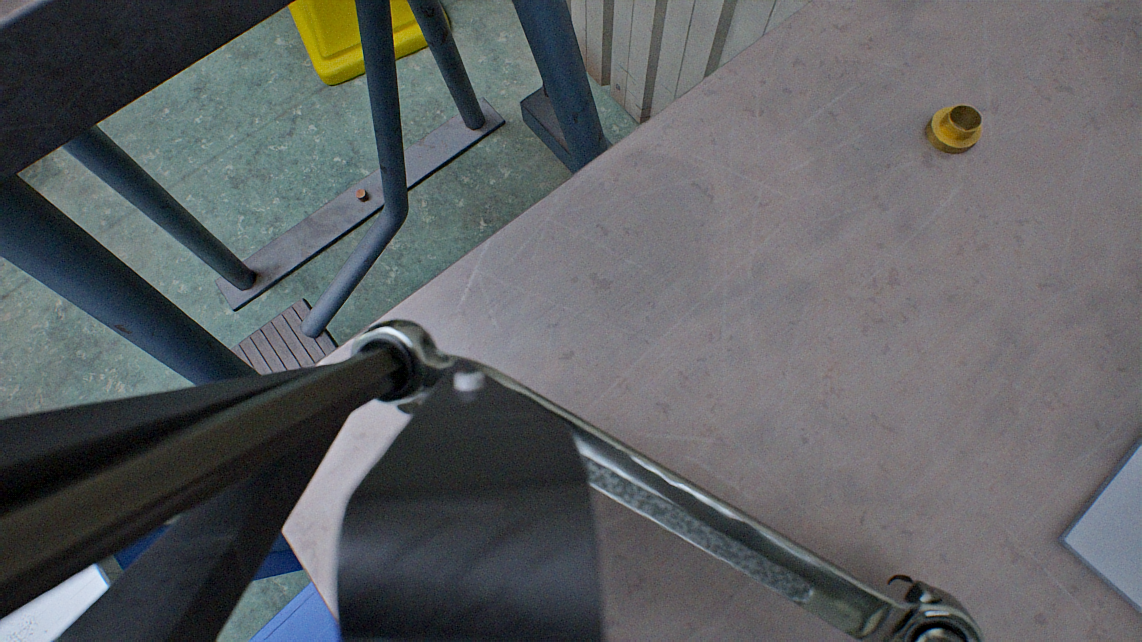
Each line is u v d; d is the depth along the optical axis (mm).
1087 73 212
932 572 165
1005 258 192
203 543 85
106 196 1225
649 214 204
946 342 184
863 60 219
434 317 196
